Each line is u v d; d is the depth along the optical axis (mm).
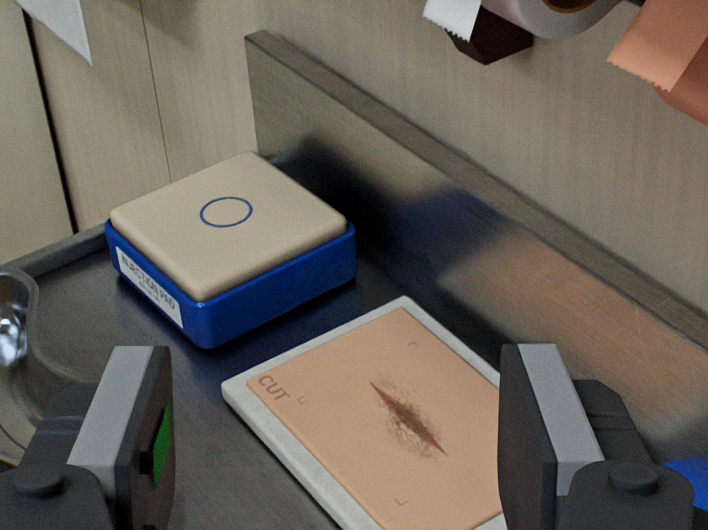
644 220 613
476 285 712
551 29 470
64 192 1354
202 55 955
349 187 790
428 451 653
